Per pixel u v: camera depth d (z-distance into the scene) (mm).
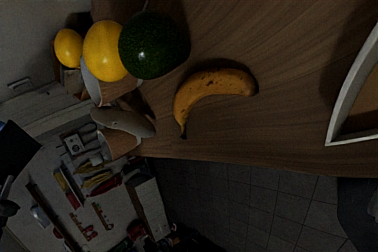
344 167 111
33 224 2213
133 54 139
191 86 180
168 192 2312
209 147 250
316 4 94
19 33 284
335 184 585
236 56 138
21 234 2184
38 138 1635
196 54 173
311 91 107
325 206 654
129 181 2587
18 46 312
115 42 160
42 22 282
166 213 2786
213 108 202
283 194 845
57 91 923
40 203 1997
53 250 2495
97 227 2685
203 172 1435
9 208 287
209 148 251
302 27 99
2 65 343
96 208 2533
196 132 257
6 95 487
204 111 219
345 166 111
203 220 1849
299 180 721
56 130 1700
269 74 124
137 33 124
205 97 203
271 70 121
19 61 358
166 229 2838
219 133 218
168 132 324
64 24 308
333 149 112
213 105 199
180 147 317
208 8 134
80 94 584
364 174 105
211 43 150
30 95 564
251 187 1045
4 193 290
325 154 117
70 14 290
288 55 108
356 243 518
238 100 165
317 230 734
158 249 3488
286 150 147
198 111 228
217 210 1526
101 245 2853
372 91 79
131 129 293
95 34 156
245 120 172
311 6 95
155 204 2523
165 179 2187
